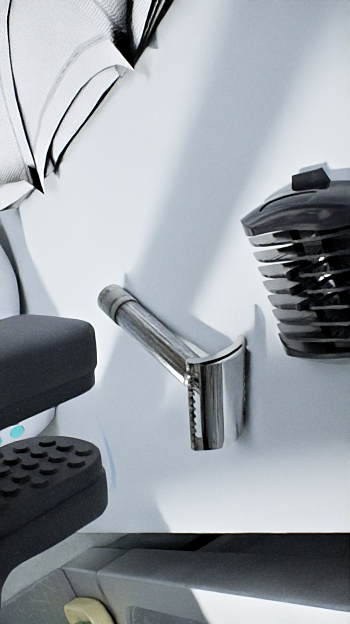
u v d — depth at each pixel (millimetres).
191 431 285
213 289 282
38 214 389
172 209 283
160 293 316
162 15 243
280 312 239
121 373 382
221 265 271
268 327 262
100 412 428
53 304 422
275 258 219
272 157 226
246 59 219
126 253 327
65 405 473
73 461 123
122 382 386
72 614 621
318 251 207
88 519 123
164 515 410
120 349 372
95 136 309
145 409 375
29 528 112
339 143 203
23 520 111
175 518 399
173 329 319
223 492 341
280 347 261
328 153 207
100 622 559
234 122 234
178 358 294
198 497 365
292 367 260
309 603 311
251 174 238
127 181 302
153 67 258
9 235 436
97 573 557
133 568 511
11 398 107
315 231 209
